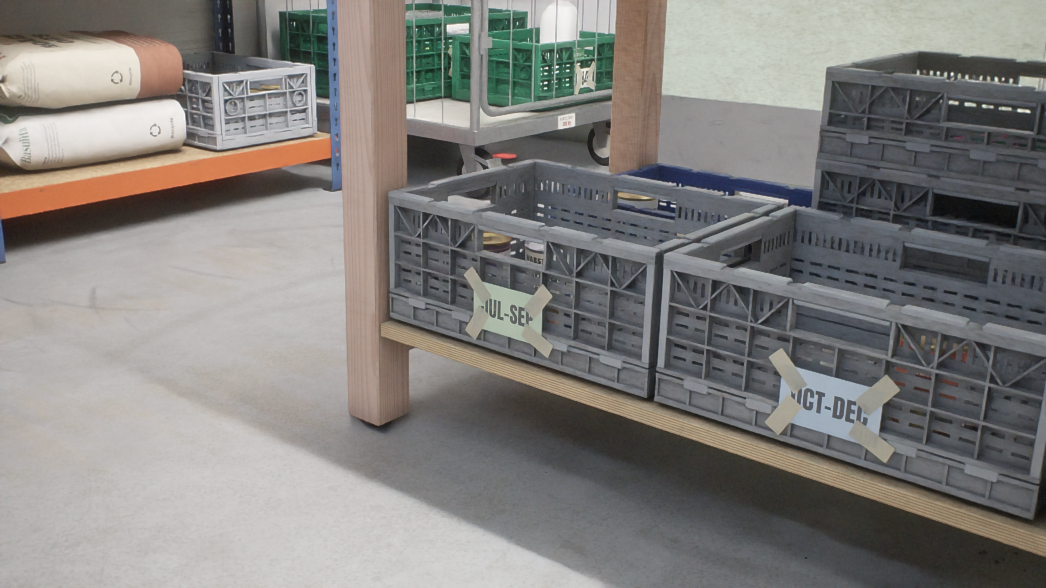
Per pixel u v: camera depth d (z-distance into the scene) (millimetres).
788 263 1423
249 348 1838
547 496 1391
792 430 1158
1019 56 2656
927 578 1235
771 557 1269
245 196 2818
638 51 1856
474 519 1333
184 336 1883
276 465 1452
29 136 2320
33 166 2349
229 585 1191
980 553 1287
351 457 1478
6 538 1269
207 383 1698
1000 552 1291
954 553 1286
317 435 1538
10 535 1275
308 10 3198
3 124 2320
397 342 1531
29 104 2311
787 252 1413
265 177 3025
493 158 2777
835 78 1391
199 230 2509
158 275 2193
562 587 1202
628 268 1249
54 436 1516
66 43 2411
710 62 3030
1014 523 1030
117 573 1207
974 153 1310
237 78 2610
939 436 1069
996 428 1022
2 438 1507
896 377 1082
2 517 1312
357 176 1449
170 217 2609
